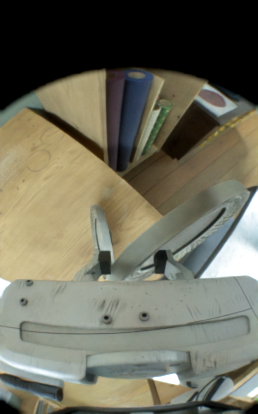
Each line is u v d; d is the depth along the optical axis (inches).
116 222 20.83
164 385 51.71
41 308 4.11
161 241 4.82
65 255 20.83
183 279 5.03
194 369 2.94
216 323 3.91
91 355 3.16
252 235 28.95
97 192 20.06
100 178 19.82
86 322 3.90
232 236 28.52
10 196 18.86
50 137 18.06
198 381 20.73
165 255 6.31
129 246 5.35
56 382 3.01
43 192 19.35
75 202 19.99
